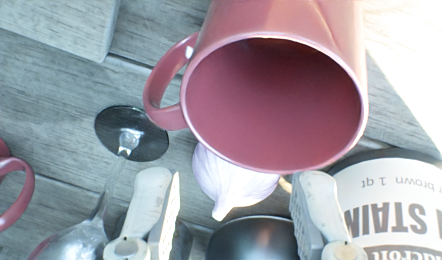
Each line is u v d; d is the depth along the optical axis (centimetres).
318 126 25.8
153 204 14.8
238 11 21.1
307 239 14.1
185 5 30.5
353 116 23.2
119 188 44.1
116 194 44.7
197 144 36.5
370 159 35.2
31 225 51.0
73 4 29.6
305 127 26.3
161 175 16.0
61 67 35.6
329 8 21.6
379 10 28.6
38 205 48.2
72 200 46.6
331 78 27.8
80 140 40.6
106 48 31.9
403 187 32.6
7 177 45.9
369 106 33.4
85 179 44.0
